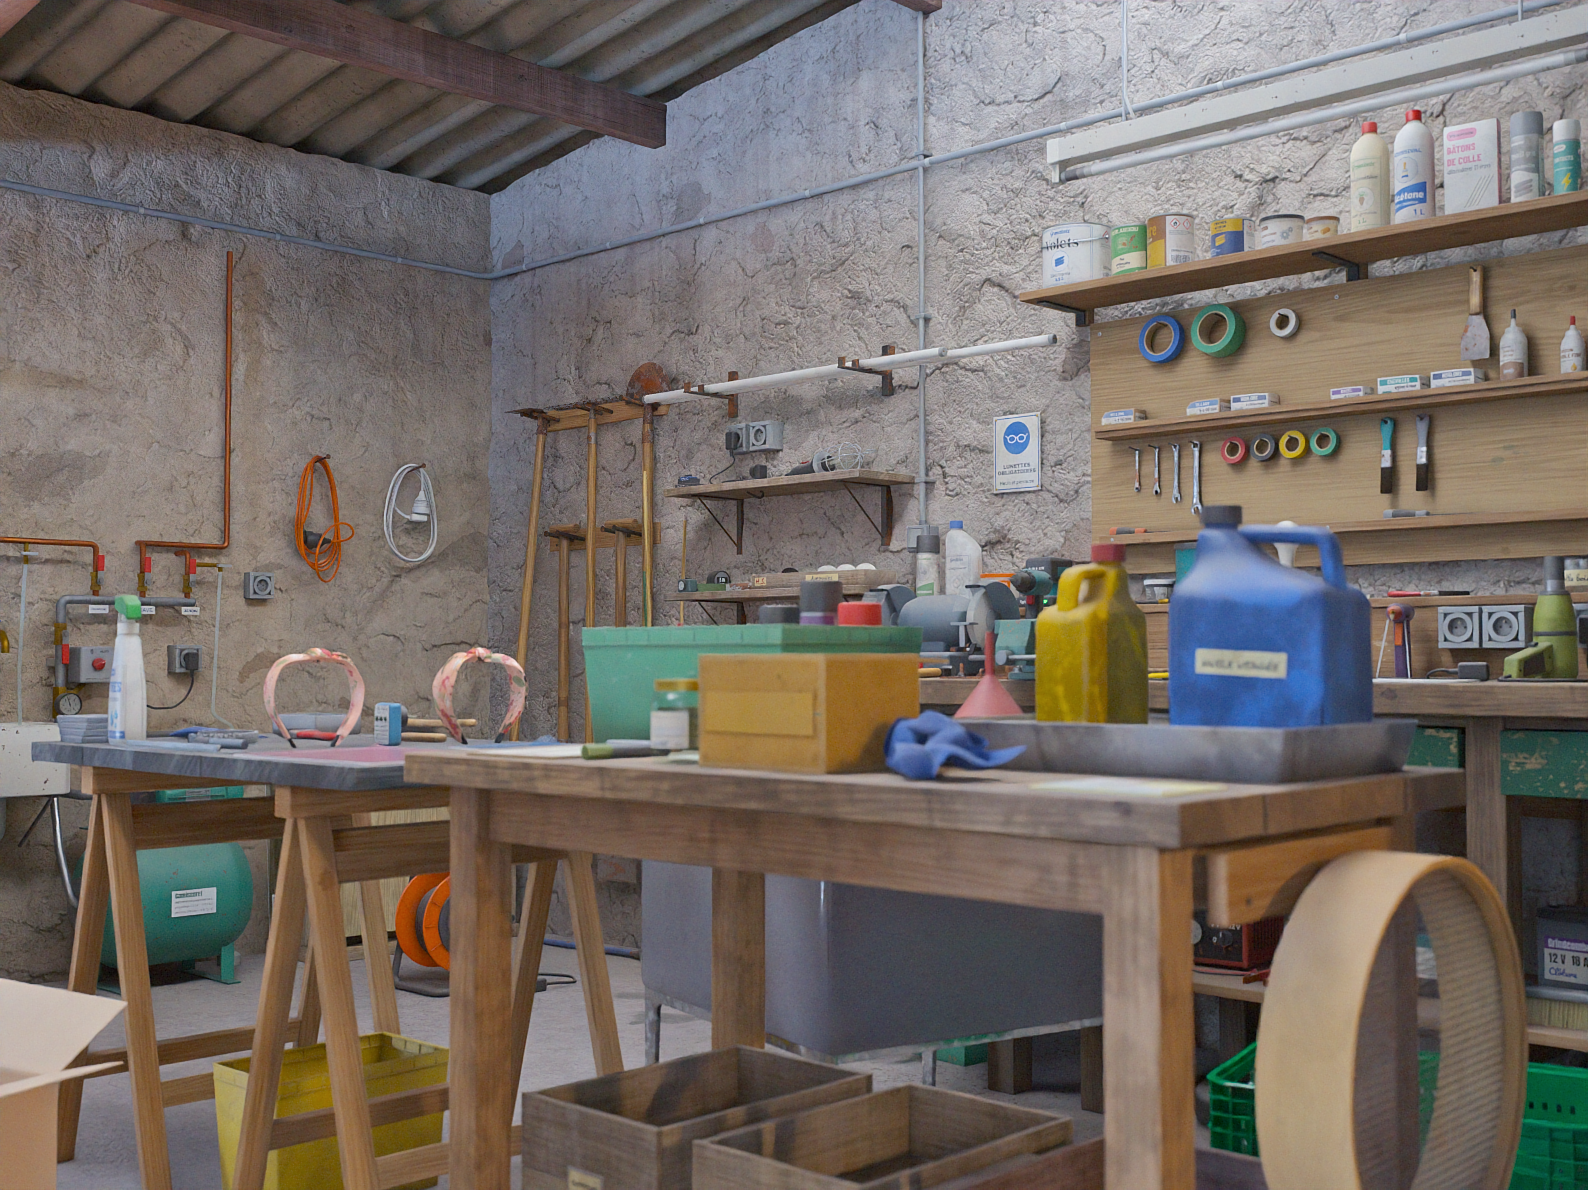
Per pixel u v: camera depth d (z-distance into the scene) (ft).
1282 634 6.055
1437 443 12.010
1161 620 12.999
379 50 15.431
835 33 16.292
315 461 18.151
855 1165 7.339
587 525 18.223
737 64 17.472
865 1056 9.146
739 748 6.373
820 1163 7.183
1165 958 5.088
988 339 14.983
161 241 17.122
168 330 17.170
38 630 16.166
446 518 19.512
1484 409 11.787
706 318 17.446
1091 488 14.002
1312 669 5.973
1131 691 6.765
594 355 18.692
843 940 8.971
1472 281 11.794
